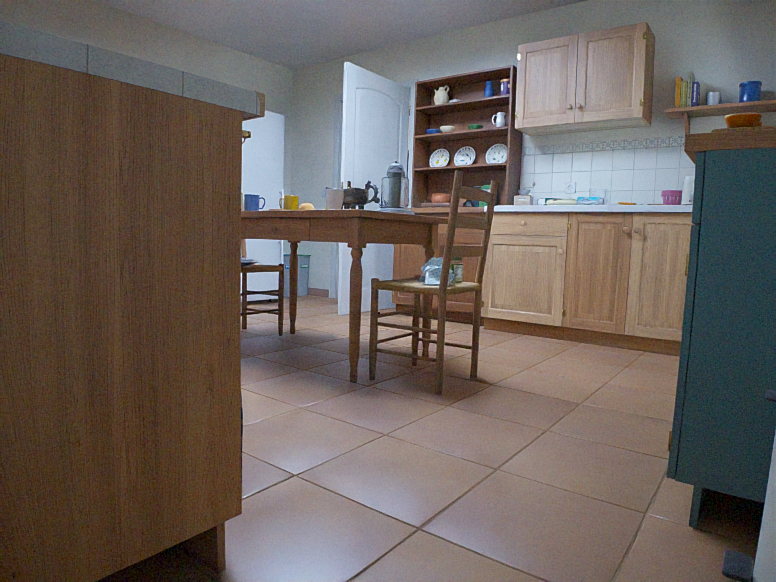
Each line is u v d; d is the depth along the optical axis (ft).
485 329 12.527
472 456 5.053
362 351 9.647
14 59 2.045
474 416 6.228
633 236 10.189
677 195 10.704
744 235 3.494
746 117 3.606
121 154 2.451
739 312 3.541
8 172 2.074
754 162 3.427
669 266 9.825
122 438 2.575
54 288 2.263
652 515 3.973
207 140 2.821
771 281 3.412
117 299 2.500
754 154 3.424
